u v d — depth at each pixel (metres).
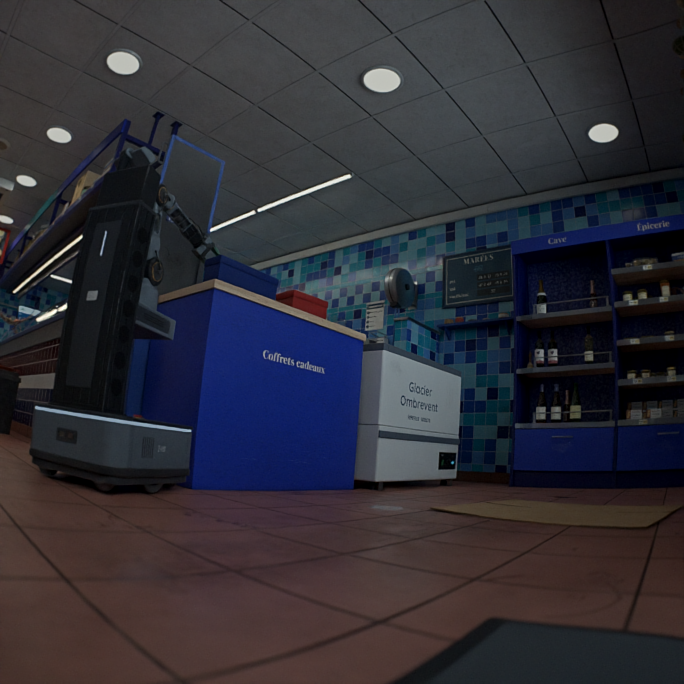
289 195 4.532
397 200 4.486
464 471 3.966
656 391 3.043
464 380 4.158
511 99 2.885
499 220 4.238
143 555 0.746
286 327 2.343
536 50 2.383
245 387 2.119
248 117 3.370
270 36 2.535
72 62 2.618
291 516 1.447
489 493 2.719
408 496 2.392
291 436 2.309
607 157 3.288
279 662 0.408
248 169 4.116
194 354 2.022
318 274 5.617
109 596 0.508
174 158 2.523
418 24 2.351
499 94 2.858
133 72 2.791
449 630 0.521
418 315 4.613
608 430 2.955
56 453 1.387
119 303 1.489
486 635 0.485
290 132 3.547
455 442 3.382
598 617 0.510
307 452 2.383
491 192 4.141
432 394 3.180
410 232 4.880
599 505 1.841
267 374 2.225
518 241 3.695
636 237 3.157
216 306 2.031
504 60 2.531
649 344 2.967
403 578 0.785
